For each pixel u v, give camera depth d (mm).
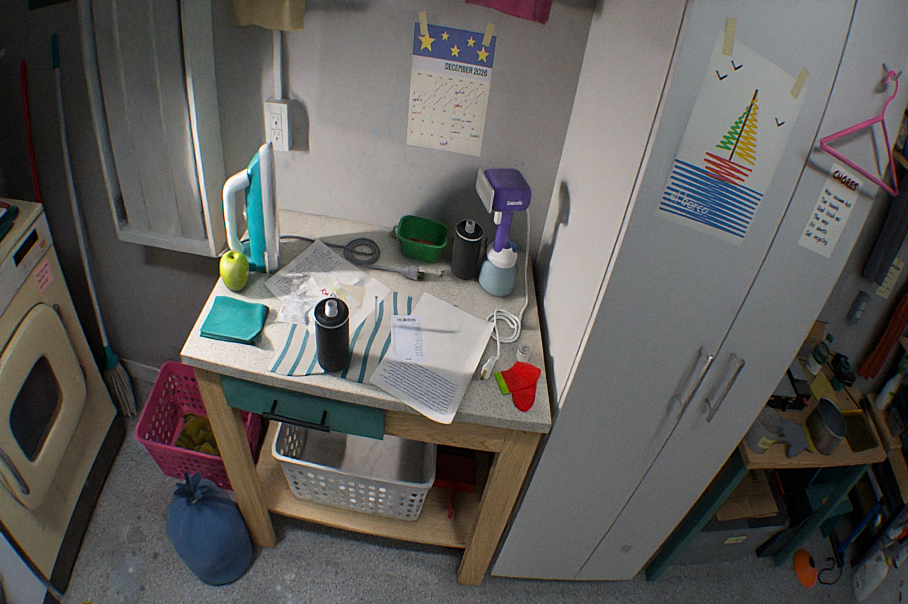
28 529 941
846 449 1181
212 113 1135
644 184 704
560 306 1093
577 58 1073
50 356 1082
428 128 1195
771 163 658
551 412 1064
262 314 1021
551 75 1102
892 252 1212
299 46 1081
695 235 748
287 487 1472
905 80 515
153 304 1587
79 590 1149
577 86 1108
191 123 1093
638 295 825
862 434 1231
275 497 1438
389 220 1354
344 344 931
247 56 1092
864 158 622
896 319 1380
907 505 1322
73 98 1121
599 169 904
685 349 895
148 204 1216
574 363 948
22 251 944
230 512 1309
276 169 1273
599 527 1306
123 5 891
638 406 995
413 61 1100
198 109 1054
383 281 1194
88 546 1273
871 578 1412
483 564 1438
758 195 693
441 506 1534
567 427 1039
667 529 1326
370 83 1134
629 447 1080
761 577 1632
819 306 816
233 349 957
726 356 903
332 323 888
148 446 1432
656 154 675
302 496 1433
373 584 1492
